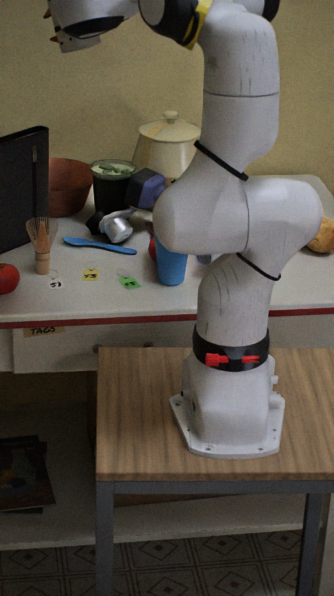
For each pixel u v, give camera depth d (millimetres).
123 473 1835
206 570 2843
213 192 1782
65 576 2809
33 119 2771
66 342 2320
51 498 2697
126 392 2035
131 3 2119
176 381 2071
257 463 1865
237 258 1902
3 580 2788
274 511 2695
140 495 2689
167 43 2737
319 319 2405
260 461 1870
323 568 2691
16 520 2639
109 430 1933
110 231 2496
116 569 2837
